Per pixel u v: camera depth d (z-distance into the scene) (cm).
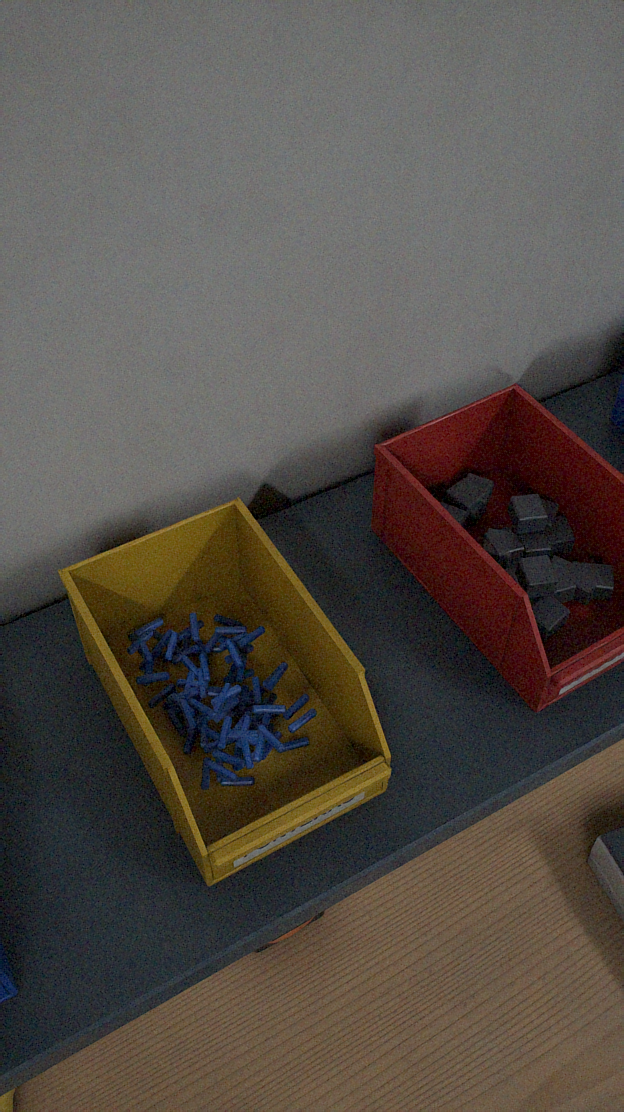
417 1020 85.0
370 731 50.4
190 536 56.1
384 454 58.7
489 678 57.5
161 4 41.4
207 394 57.7
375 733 49.8
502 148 56.5
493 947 89.0
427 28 48.7
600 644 54.5
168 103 44.5
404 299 60.7
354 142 51.0
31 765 53.7
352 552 63.6
